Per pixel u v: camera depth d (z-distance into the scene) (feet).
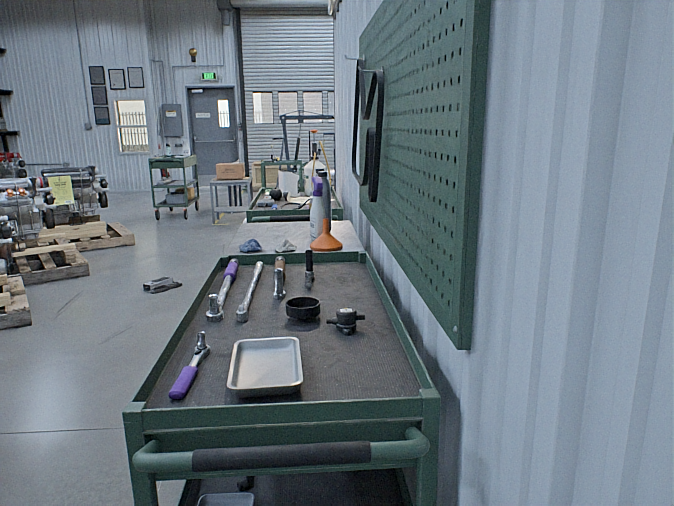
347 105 8.926
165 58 33.932
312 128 35.461
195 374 3.064
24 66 32.178
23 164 30.666
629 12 1.317
